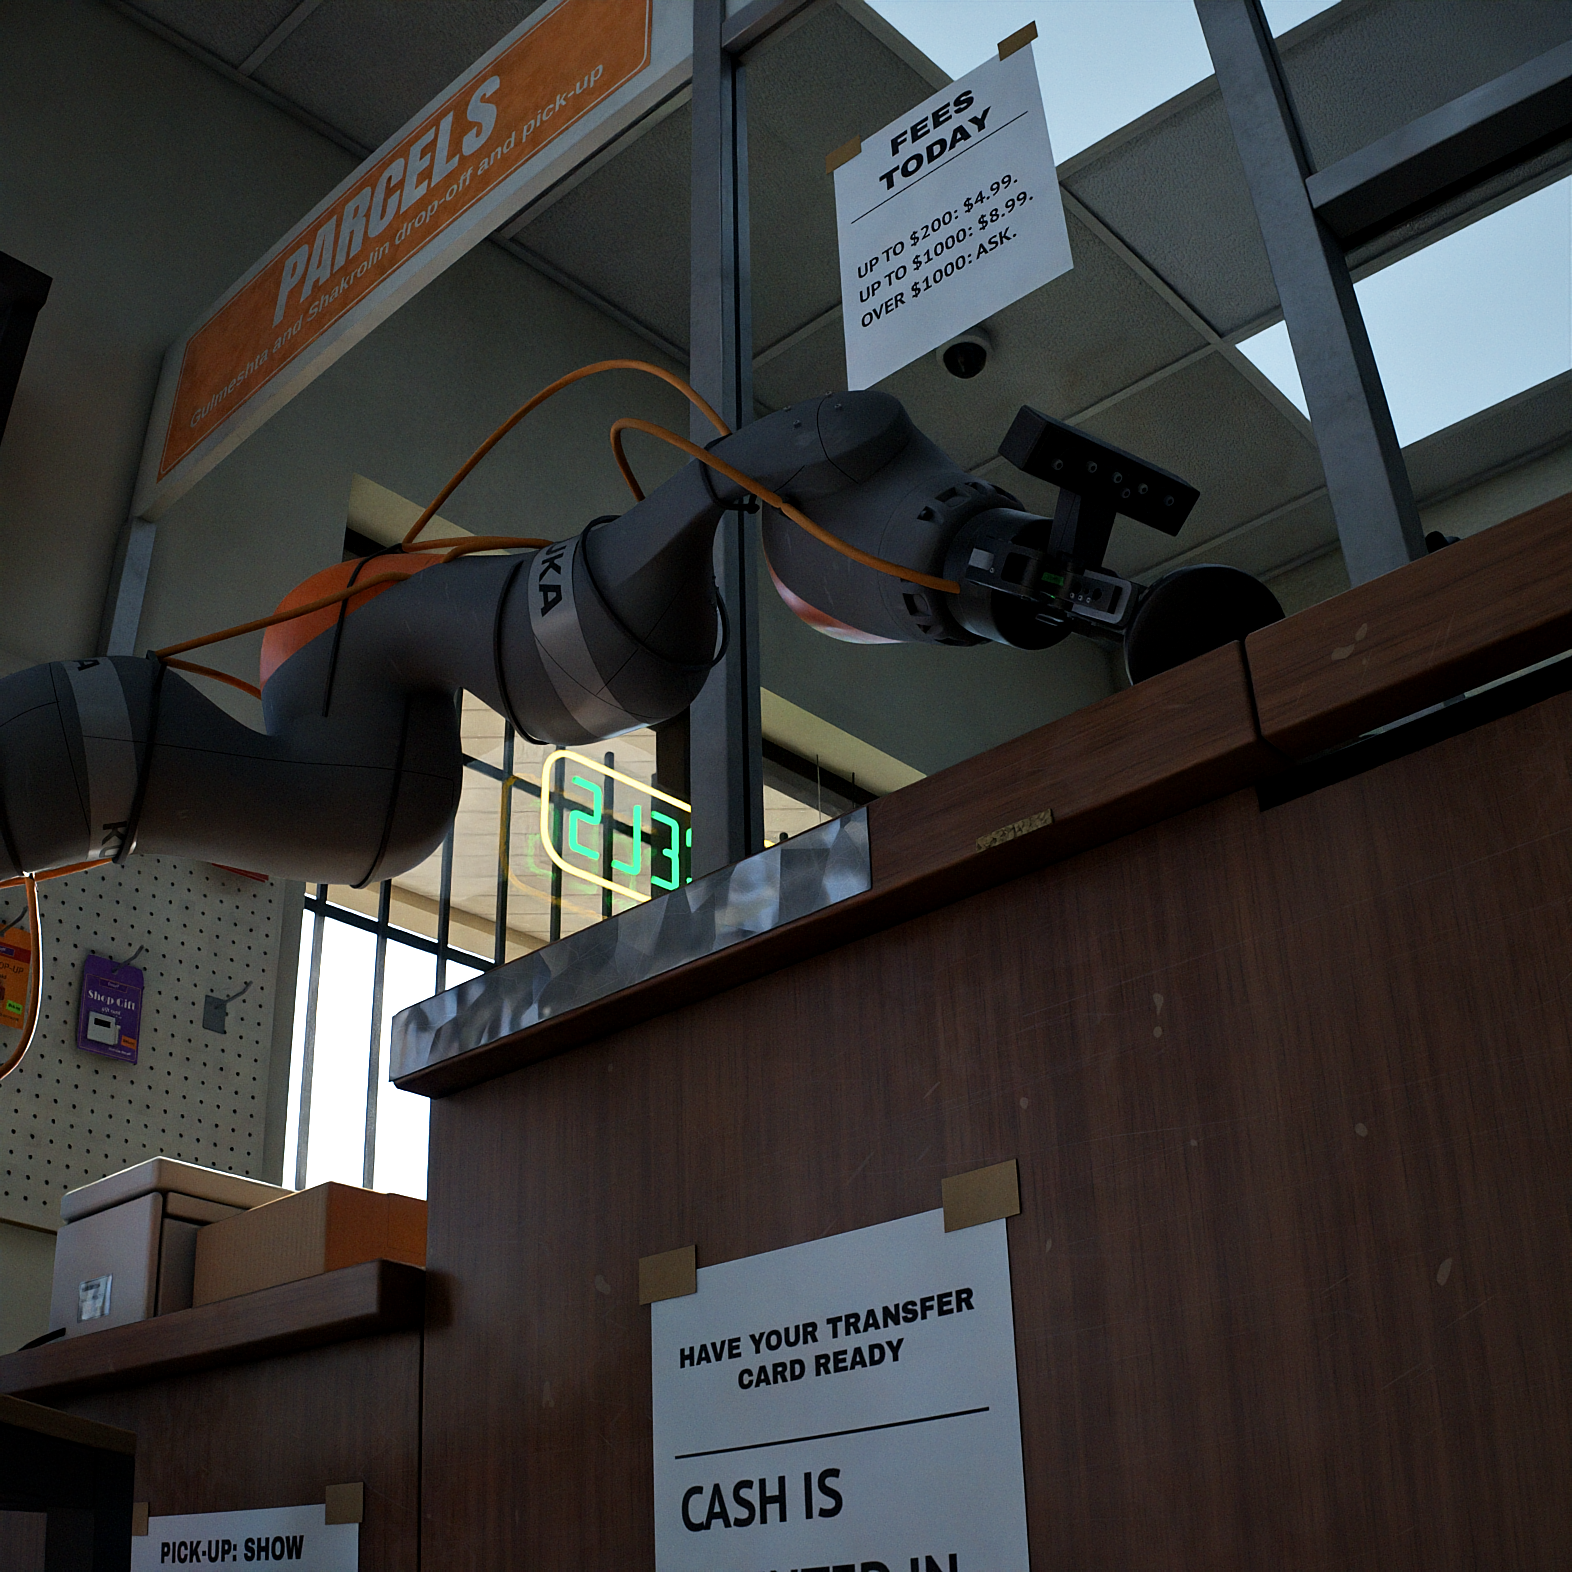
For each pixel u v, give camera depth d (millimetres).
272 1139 2267
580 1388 881
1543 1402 559
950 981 805
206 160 2746
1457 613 651
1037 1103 750
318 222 2286
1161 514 985
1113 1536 654
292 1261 1194
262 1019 2289
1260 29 1197
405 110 2963
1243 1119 680
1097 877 768
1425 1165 621
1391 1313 610
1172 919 734
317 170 2948
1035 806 765
